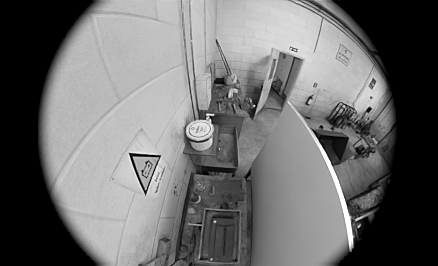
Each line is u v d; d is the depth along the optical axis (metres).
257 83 2.894
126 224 0.173
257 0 1.136
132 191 0.241
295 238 0.234
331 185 0.188
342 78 1.871
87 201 0.085
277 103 3.938
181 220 0.636
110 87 0.160
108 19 0.072
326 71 1.979
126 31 0.139
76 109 0.084
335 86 2.204
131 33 0.158
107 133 0.170
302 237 0.204
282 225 0.360
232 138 1.597
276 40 1.838
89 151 0.118
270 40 1.878
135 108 0.267
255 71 2.621
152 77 0.324
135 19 0.142
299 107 3.261
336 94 2.399
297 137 0.432
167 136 0.506
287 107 0.537
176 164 0.632
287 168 0.481
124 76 0.196
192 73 0.795
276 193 0.531
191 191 0.882
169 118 0.515
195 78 0.872
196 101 0.960
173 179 0.578
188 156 0.895
